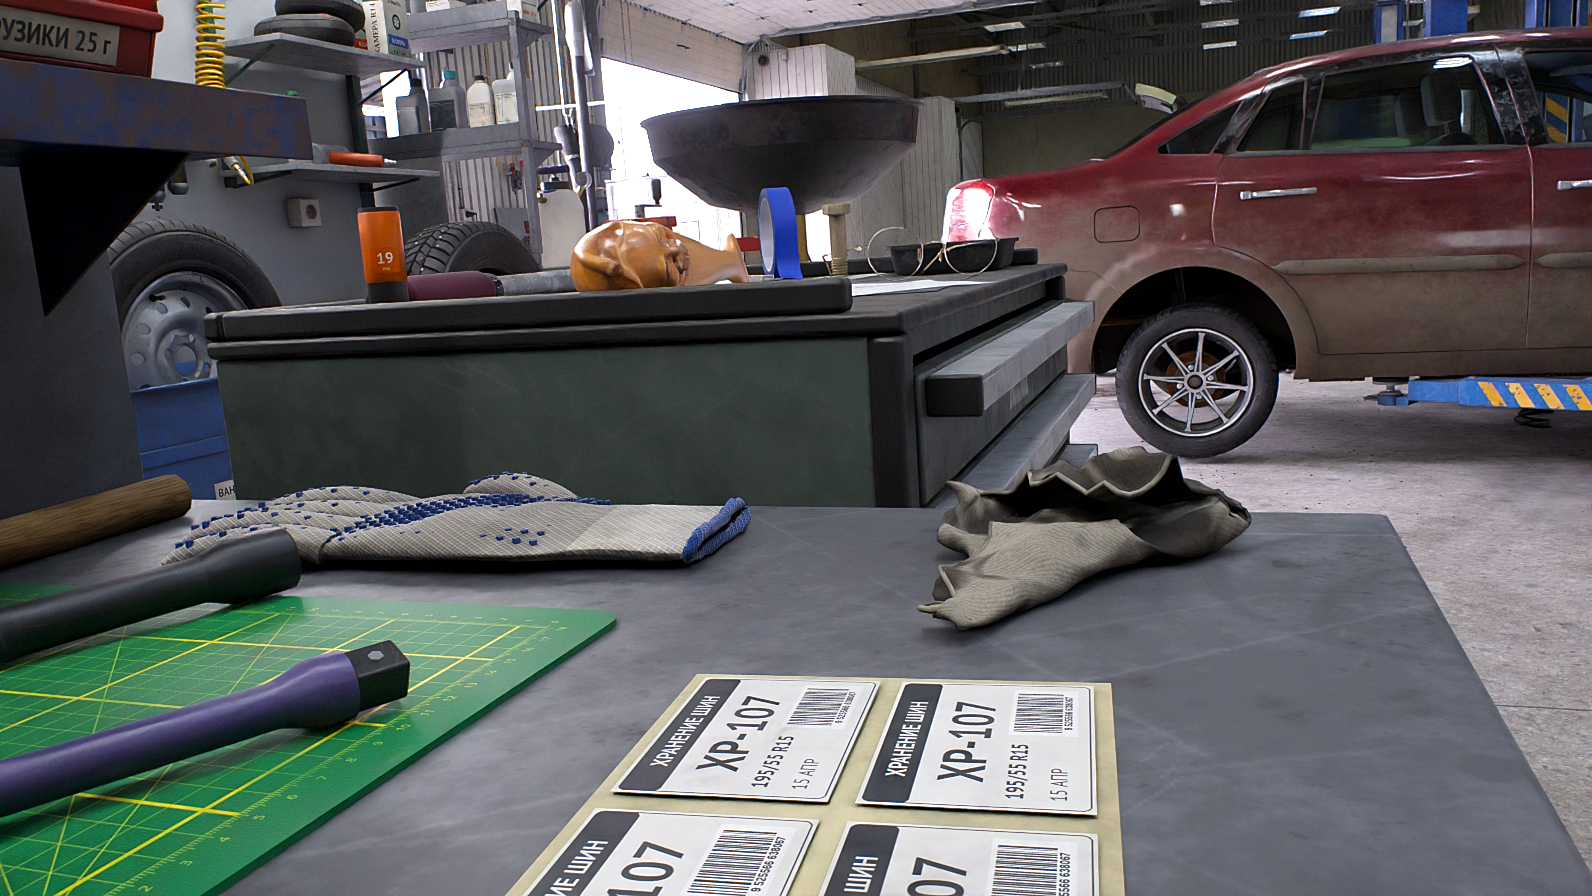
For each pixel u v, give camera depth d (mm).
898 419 612
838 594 408
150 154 554
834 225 649
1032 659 333
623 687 333
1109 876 218
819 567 444
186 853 247
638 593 425
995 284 854
